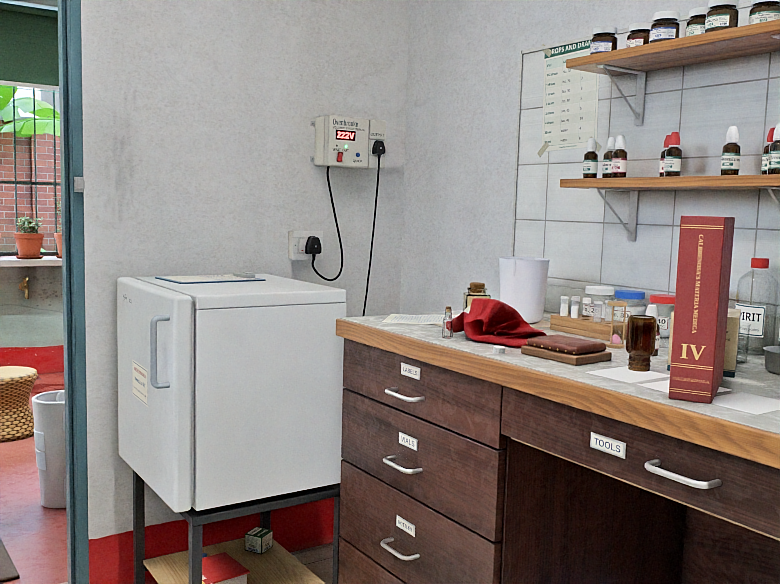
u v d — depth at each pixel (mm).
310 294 1867
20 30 4821
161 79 2162
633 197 1851
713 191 1681
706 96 1687
